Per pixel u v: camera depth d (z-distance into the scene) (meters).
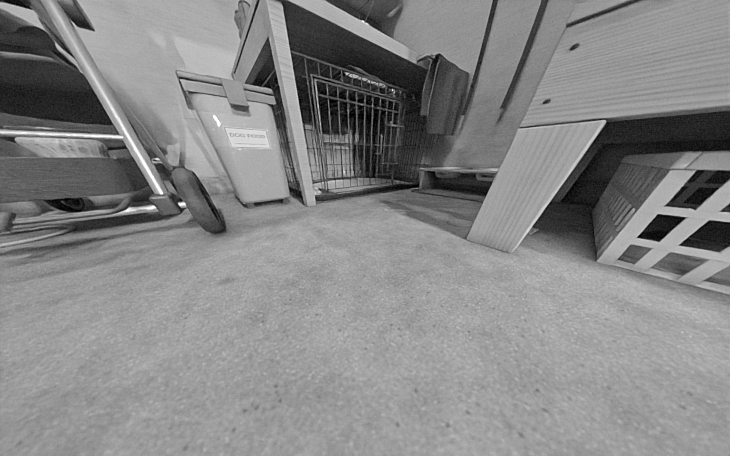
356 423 0.129
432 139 1.113
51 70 0.373
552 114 0.246
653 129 0.538
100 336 0.194
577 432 0.124
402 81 0.873
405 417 0.132
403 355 0.173
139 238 0.435
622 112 0.207
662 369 0.160
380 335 0.193
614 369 0.161
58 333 0.197
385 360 0.169
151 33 0.650
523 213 0.313
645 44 0.183
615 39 0.194
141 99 0.703
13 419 0.132
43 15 0.323
